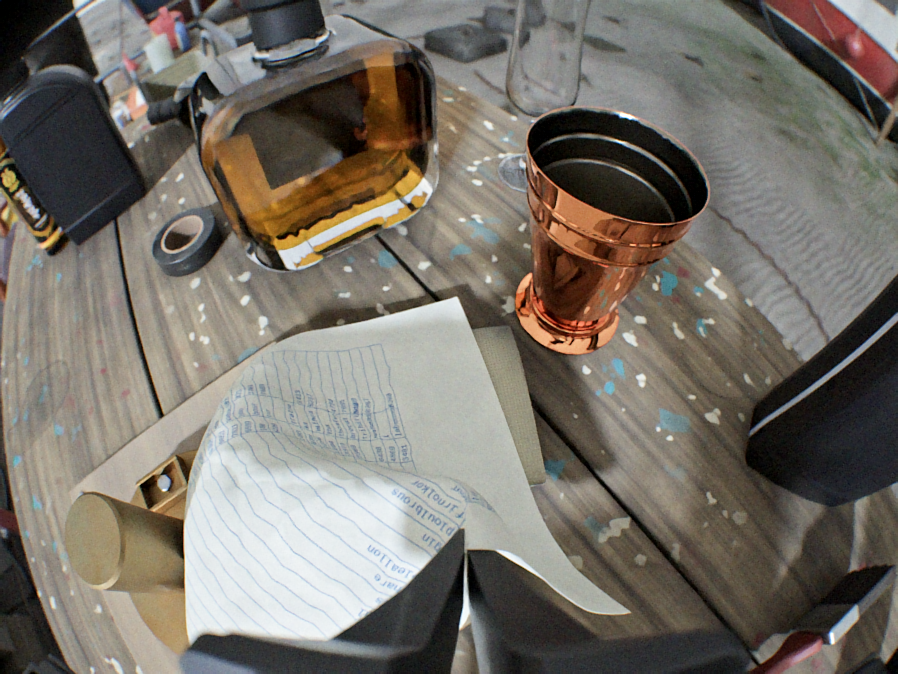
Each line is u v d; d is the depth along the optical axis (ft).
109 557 0.330
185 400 0.840
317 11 0.597
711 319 0.920
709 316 0.924
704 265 1.003
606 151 0.708
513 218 1.076
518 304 0.931
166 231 1.020
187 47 4.365
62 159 0.858
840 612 0.428
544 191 0.566
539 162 0.688
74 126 0.820
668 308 0.936
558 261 0.665
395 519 0.395
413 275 1.022
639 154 0.679
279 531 0.401
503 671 0.191
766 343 0.884
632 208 0.758
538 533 0.629
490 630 0.230
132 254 1.072
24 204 0.873
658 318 0.923
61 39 3.494
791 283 7.984
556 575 0.525
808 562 0.610
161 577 0.401
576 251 0.607
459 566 0.297
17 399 0.827
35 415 0.806
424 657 0.187
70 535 0.335
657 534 0.692
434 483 0.405
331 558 0.388
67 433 0.787
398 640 0.195
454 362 0.789
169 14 4.224
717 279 0.980
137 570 0.356
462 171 1.173
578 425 0.806
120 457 0.710
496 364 0.788
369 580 0.383
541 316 0.873
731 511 0.697
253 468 0.451
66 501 0.700
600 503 0.729
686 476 0.742
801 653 0.422
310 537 0.395
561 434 0.813
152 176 1.270
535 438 0.719
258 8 0.528
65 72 0.681
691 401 0.820
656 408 0.816
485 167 1.182
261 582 0.381
